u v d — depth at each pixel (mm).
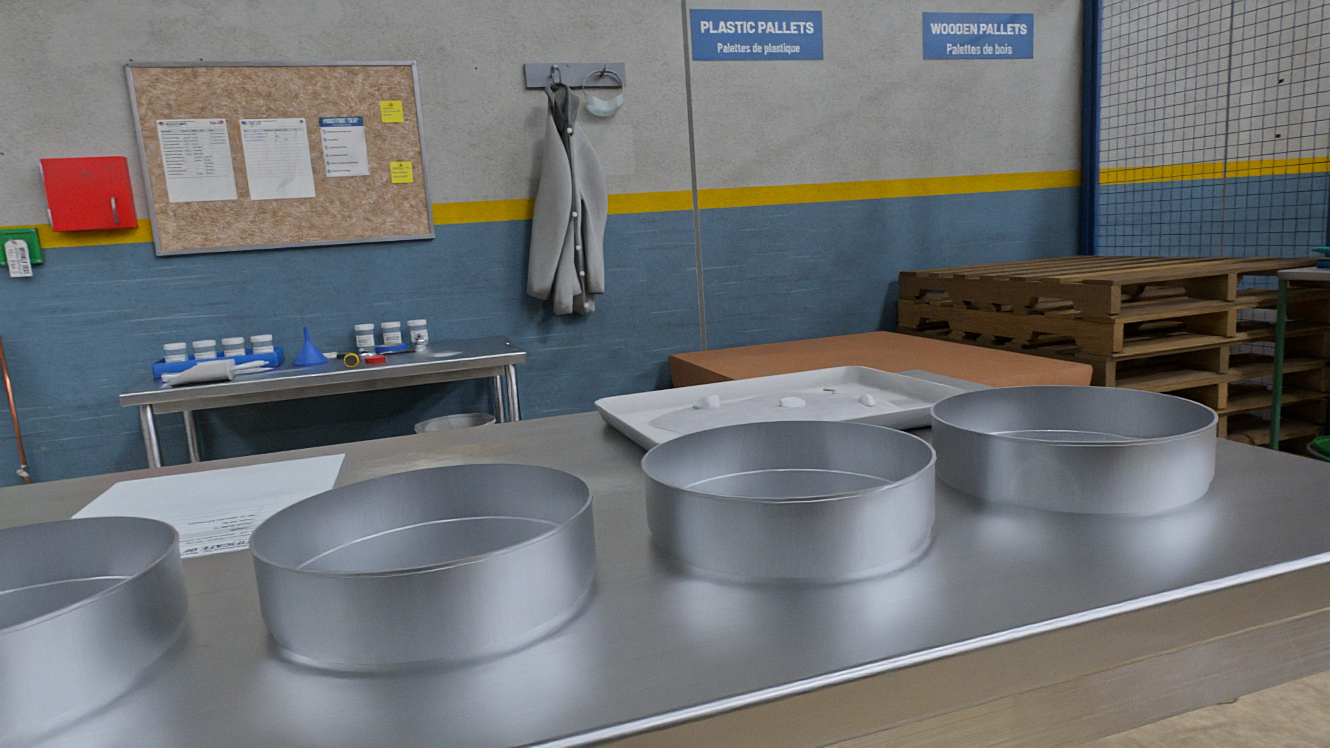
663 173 3501
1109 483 578
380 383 2747
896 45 3741
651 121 3454
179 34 2909
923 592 482
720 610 476
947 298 3767
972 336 3437
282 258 3107
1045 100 4019
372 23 3088
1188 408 675
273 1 2981
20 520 744
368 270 3204
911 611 460
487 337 3339
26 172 2831
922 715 419
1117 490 578
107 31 2845
